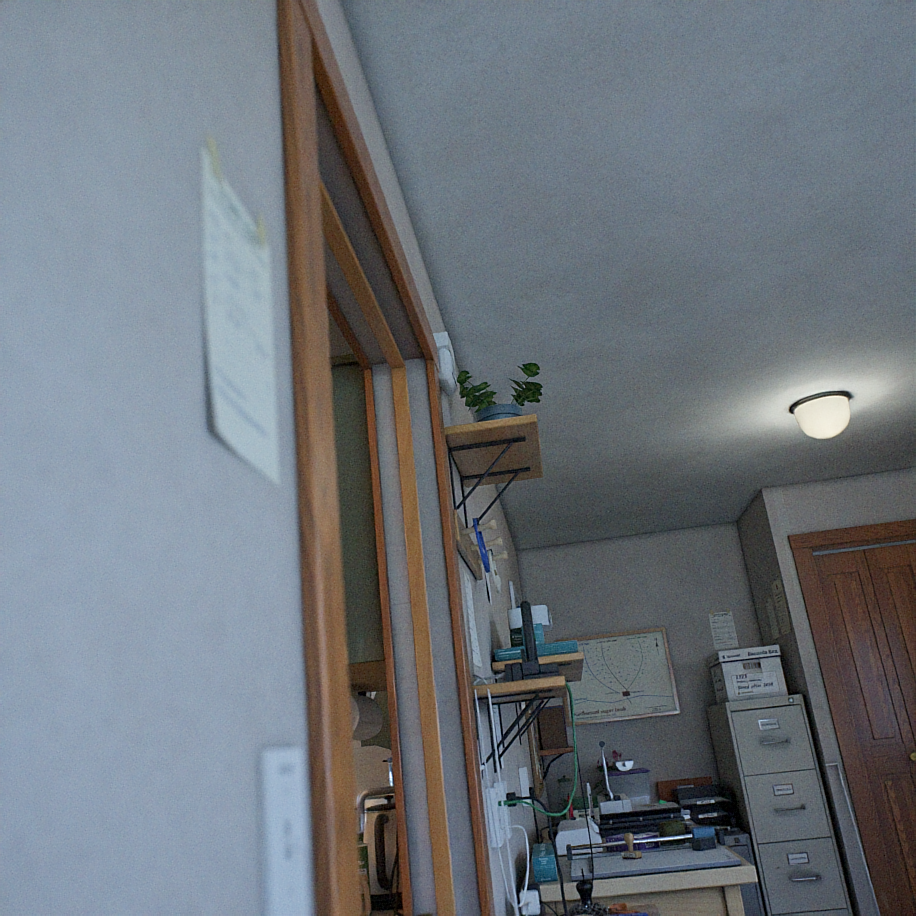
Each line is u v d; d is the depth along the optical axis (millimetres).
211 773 470
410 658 1626
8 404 333
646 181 1870
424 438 1767
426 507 1718
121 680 389
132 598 409
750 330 2650
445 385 1985
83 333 399
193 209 565
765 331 2668
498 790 1944
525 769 2831
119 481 413
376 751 3427
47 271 375
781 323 2626
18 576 324
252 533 590
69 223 400
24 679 319
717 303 2455
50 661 337
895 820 3978
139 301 463
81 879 337
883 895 3841
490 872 1535
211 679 487
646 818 2998
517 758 2877
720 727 4495
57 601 347
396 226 1636
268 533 624
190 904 424
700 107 1663
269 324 699
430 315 2050
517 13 1402
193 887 430
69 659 350
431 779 1521
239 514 570
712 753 4823
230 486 561
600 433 3416
